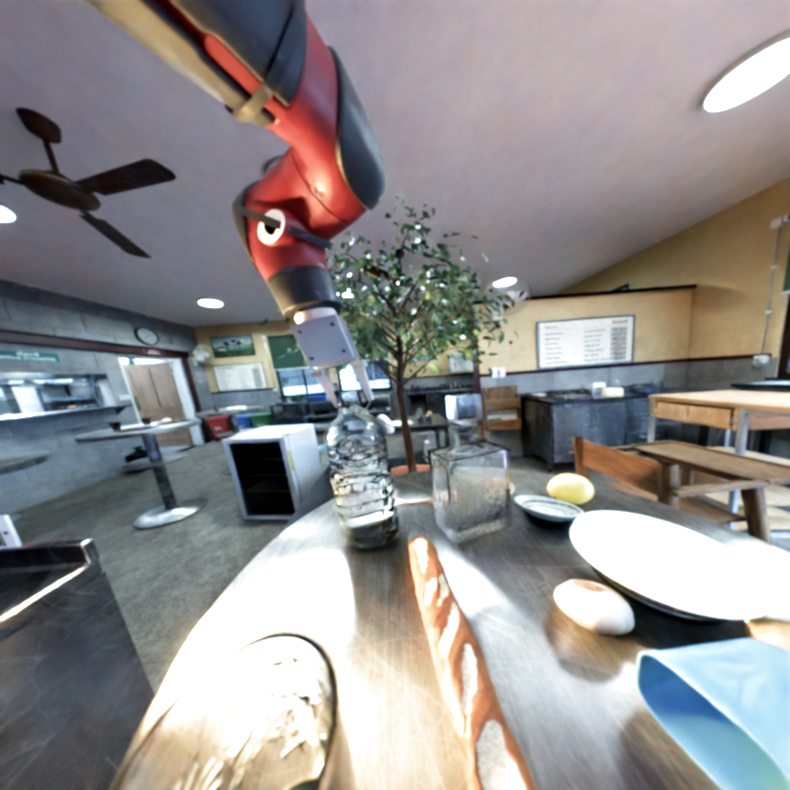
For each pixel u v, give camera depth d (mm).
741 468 885
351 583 296
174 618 1090
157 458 1956
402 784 148
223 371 4914
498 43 954
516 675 196
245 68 138
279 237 258
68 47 877
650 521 306
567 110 1227
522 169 1573
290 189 234
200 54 129
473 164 1506
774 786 135
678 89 1169
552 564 301
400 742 165
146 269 2466
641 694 174
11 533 469
